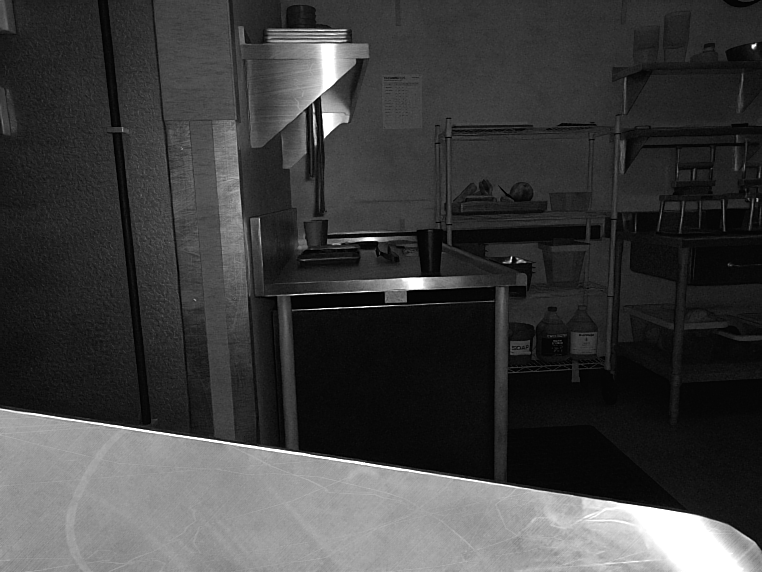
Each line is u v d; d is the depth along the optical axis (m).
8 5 1.313
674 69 2.668
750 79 2.927
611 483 2.070
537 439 2.441
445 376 1.499
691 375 2.538
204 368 1.284
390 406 1.499
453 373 1.499
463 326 1.480
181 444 0.204
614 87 2.935
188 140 1.199
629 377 3.209
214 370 1.285
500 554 0.223
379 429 1.507
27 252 1.429
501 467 1.510
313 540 0.215
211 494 0.208
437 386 1.501
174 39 1.162
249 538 0.213
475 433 1.534
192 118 1.191
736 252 2.440
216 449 0.206
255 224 1.340
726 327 2.856
